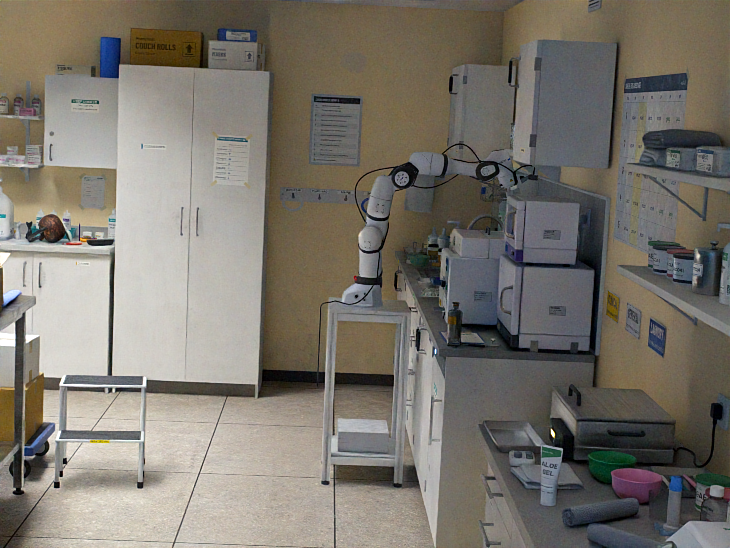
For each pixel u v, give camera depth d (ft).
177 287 25.354
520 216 16.039
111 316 25.593
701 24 12.249
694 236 12.171
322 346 27.431
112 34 26.470
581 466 11.139
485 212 27.148
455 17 26.606
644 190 14.161
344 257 27.195
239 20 26.500
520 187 21.159
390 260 27.229
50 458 20.806
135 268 25.283
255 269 25.347
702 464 11.397
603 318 15.948
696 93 12.315
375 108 26.806
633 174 14.702
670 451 11.192
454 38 26.661
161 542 17.100
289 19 26.523
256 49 25.096
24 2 26.341
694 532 7.818
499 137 24.334
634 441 11.171
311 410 24.972
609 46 15.650
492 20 26.633
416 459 20.103
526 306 16.056
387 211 20.037
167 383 25.831
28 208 26.889
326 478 20.068
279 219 27.055
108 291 25.196
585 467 11.113
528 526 9.431
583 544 9.089
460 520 16.343
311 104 26.717
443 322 18.088
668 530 8.085
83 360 25.361
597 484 10.610
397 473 20.070
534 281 16.017
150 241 25.222
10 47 26.451
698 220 12.063
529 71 16.142
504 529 11.301
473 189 27.079
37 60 26.499
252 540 17.351
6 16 26.368
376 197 19.952
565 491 10.366
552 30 20.610
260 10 26.485
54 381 25.634
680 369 12.445
